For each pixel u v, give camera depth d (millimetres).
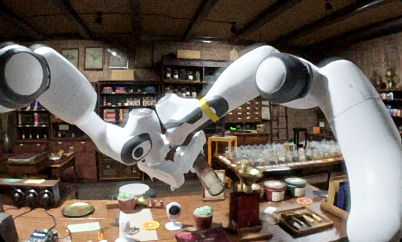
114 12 3425
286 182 1321
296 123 5612
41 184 1050
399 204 253
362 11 2778
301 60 423
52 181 1112
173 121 705
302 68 414
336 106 383
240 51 5174
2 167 3455
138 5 2957
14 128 4137
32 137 4225
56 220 943
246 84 571
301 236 856
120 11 3404
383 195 273
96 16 3521
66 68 440
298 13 3435
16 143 3887
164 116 812
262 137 4813
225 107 610
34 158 1978
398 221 236
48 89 413
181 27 4288
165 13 3580
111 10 3337
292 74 412
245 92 589
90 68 4443
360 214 282
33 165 1990
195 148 932
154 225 966
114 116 4535
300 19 3689
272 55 444
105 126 693
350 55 4593
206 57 5005
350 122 361
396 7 2564
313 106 514
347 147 367
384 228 244
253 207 898
